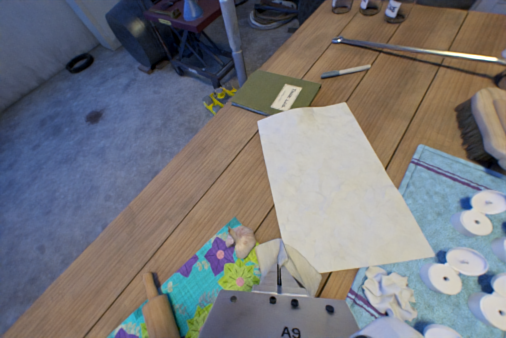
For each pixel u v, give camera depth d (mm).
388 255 306
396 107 438
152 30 1713
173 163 477
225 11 800
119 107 2051
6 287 1316
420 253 300
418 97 440
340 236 334
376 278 288
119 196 1505
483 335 248
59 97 2368
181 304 328
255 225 370
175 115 1832
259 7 2270
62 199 1594
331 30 616
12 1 2125
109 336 324
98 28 2451
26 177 1798
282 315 135
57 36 2518
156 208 426
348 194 365
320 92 500
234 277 332
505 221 300
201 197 420
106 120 1986
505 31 485
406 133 403
